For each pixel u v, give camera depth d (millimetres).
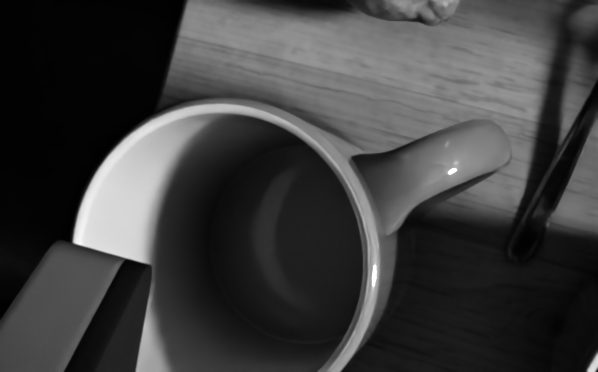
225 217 292
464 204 277
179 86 305
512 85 274
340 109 289
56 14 1316
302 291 284
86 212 209
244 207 290
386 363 283
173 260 263
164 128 207
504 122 274
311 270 283
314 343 282
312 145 193
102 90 1289
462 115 278
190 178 258
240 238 290
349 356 190
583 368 176
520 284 272
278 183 287
